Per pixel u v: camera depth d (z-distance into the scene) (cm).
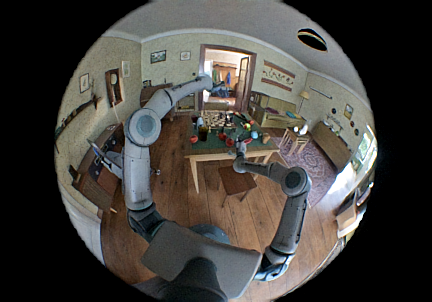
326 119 197.0
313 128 268.7
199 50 175.9
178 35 129.3
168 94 24.1
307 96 243.2
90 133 62.4
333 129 159.3
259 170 38.4
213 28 125.2
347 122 101.1
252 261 11.2
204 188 128.3
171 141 196.5
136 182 18.4
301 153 197.9
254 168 41.5
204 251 13.6
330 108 166.0
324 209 82.9
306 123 302.1
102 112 84.3
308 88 241.5
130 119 16.1
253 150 78.1
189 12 46.1
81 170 34.1
